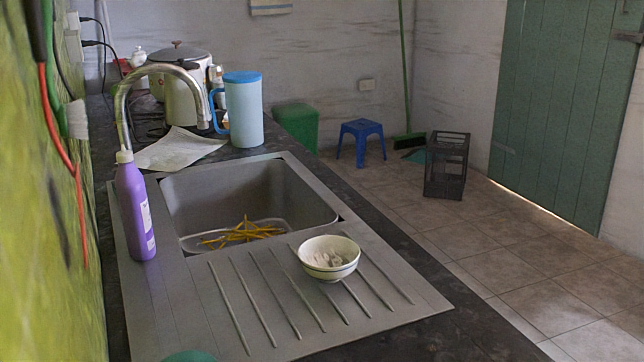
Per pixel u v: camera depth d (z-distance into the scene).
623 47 2.337
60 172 0.646
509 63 2.999
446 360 0.795
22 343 0.285
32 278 0.347
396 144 3.860
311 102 3.749
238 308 0.913
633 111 2.380
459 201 3.074
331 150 3.903
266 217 1.602
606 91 2.456
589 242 2.657
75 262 0.616
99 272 0.979
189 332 0.858
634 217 2.473
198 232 1.529
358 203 1.278
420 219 2.909
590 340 2.010
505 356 0.800
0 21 0.421
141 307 0.920
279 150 1.617
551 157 2.838
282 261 1.045
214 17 3.268
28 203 0.386
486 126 3.322
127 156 0.990
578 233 2.740
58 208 0.556
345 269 0.926
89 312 0.662
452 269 2.461
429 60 3.760
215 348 0.823
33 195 0.415
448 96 3.630
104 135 1.776
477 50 3.271
